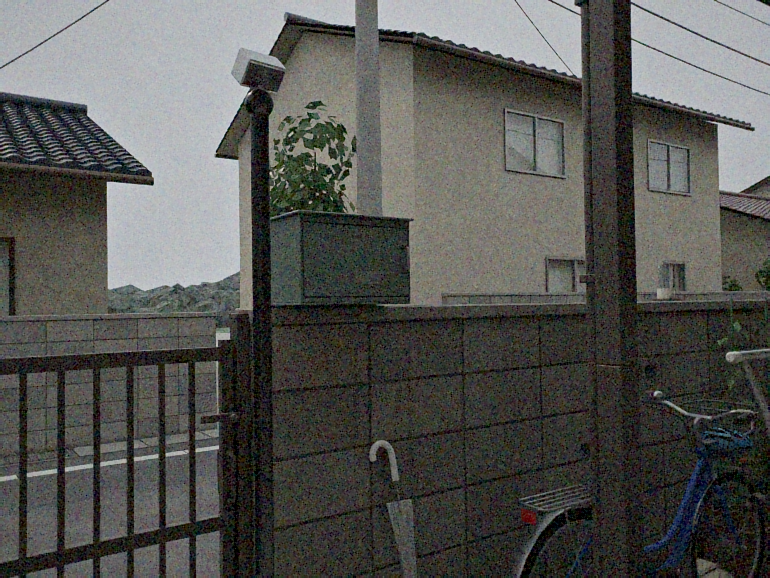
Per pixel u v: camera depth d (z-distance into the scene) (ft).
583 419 8.755
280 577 6.217
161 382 5.775
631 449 5.004
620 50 5.061
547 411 8.368
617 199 4.998
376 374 6.897
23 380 5.179
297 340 6.382
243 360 6.135
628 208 5.069
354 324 6.758
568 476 8.558
